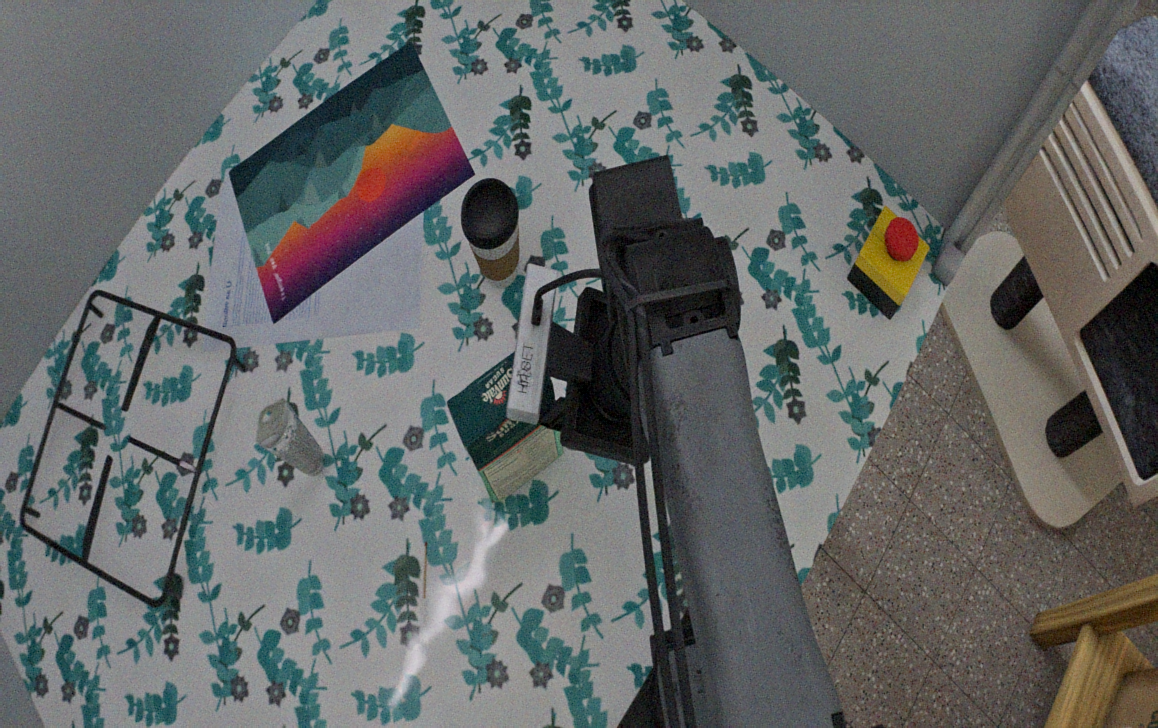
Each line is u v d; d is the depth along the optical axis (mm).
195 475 728
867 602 1438
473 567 739
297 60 929
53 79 653
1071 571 1448
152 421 780
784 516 756
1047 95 599
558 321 817
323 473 766
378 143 885
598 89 909
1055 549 1463
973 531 1478
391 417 784
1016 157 680
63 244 764
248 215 856
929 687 1386
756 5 860
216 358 803
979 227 771
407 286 827
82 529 740
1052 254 1205
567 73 916
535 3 952
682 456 350
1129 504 1490
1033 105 619
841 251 845
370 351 806
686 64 922
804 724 288
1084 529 1475
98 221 800
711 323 376
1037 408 1533
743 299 826
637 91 908
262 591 727
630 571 739
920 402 1563
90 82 700
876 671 1398
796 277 835
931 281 836
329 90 913
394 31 940
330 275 832
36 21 603
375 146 884
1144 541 1463
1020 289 1471
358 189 865
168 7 749
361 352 806
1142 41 1000
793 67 884
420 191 864
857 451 776
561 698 703
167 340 810
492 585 734
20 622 705
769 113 901
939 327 1615
